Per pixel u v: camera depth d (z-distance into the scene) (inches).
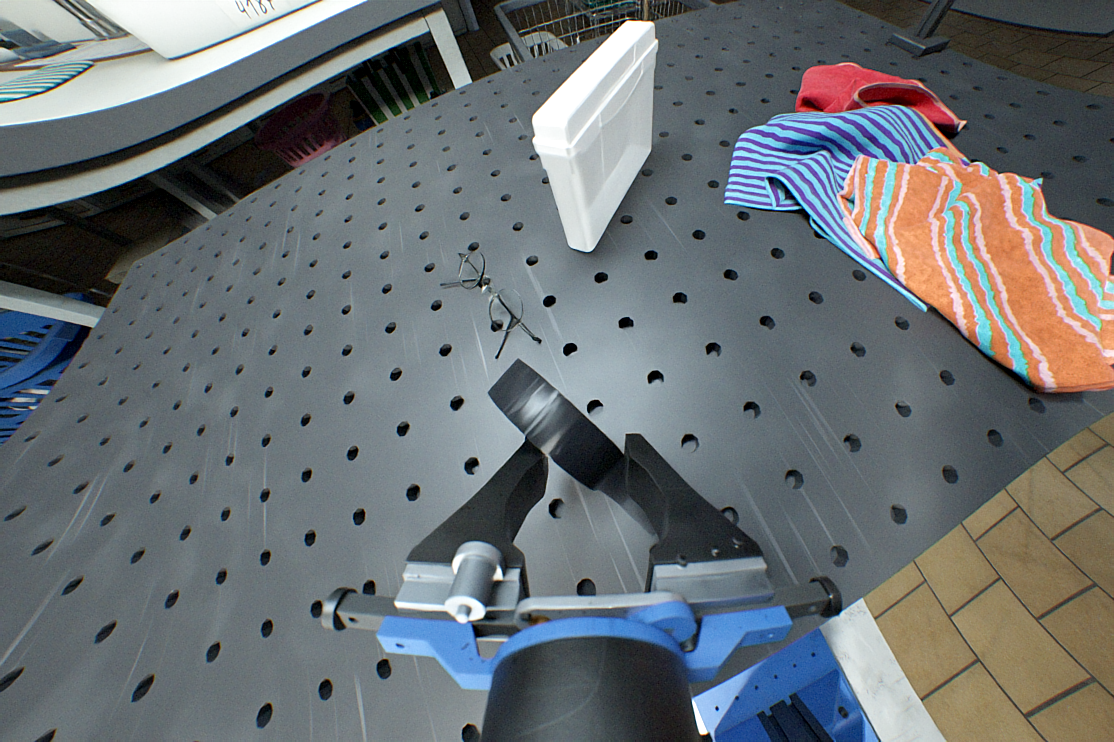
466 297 10.90
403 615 3.35
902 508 6.74
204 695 6.61
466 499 8.11
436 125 16.46
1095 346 6.42
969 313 7.66
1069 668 23.23
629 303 9.95
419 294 11.27
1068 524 27.07
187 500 9.01
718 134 12.97
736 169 11.71
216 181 39.44
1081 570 25.57
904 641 25.55
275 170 82.10
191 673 6.85
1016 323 7.37
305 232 14.18
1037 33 65.11
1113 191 9.45
